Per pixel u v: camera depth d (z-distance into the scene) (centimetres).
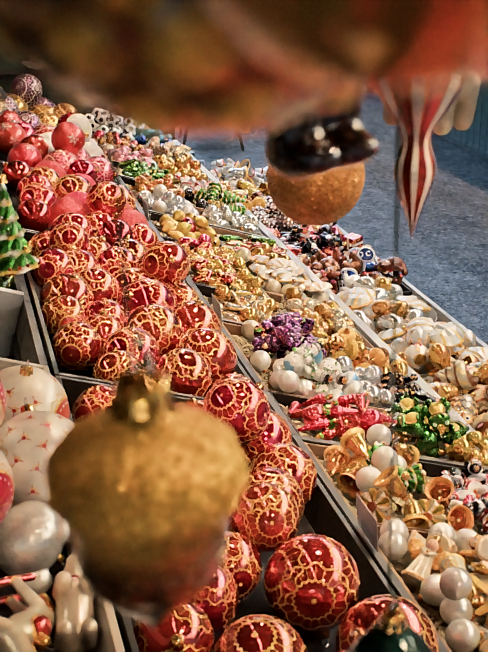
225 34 10.1
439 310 204.4
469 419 157.5
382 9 6.5
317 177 63.6
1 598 75.1
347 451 117.1
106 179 220.6
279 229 252.1
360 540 100.9
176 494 21.0
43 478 80.4
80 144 220.4
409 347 176.6
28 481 80.3
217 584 82.6
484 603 94.5
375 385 139.0
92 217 179.1
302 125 34.8
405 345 181.0
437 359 174.1
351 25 6.6
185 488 21.0
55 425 82.2
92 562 22.0
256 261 190.0
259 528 90.9
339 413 125.7
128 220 186.8
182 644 75.0
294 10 6.7
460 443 127.7
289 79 10.8
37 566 77.6
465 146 782.7
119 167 245.4
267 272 184.5
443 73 7.1
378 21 6.6
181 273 155.8
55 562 79.6
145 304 137.5
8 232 79.2
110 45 10.1
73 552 22.6
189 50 10.0
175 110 10.9
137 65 10.3
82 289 140.7
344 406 131.1
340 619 87.7
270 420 114.7
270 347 146.7
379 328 195.4
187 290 152.7
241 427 108.3
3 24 11.0
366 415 125.2
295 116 11.9
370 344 164.8
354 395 131.2
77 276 140.8
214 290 165.7
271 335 149.6
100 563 21.8
